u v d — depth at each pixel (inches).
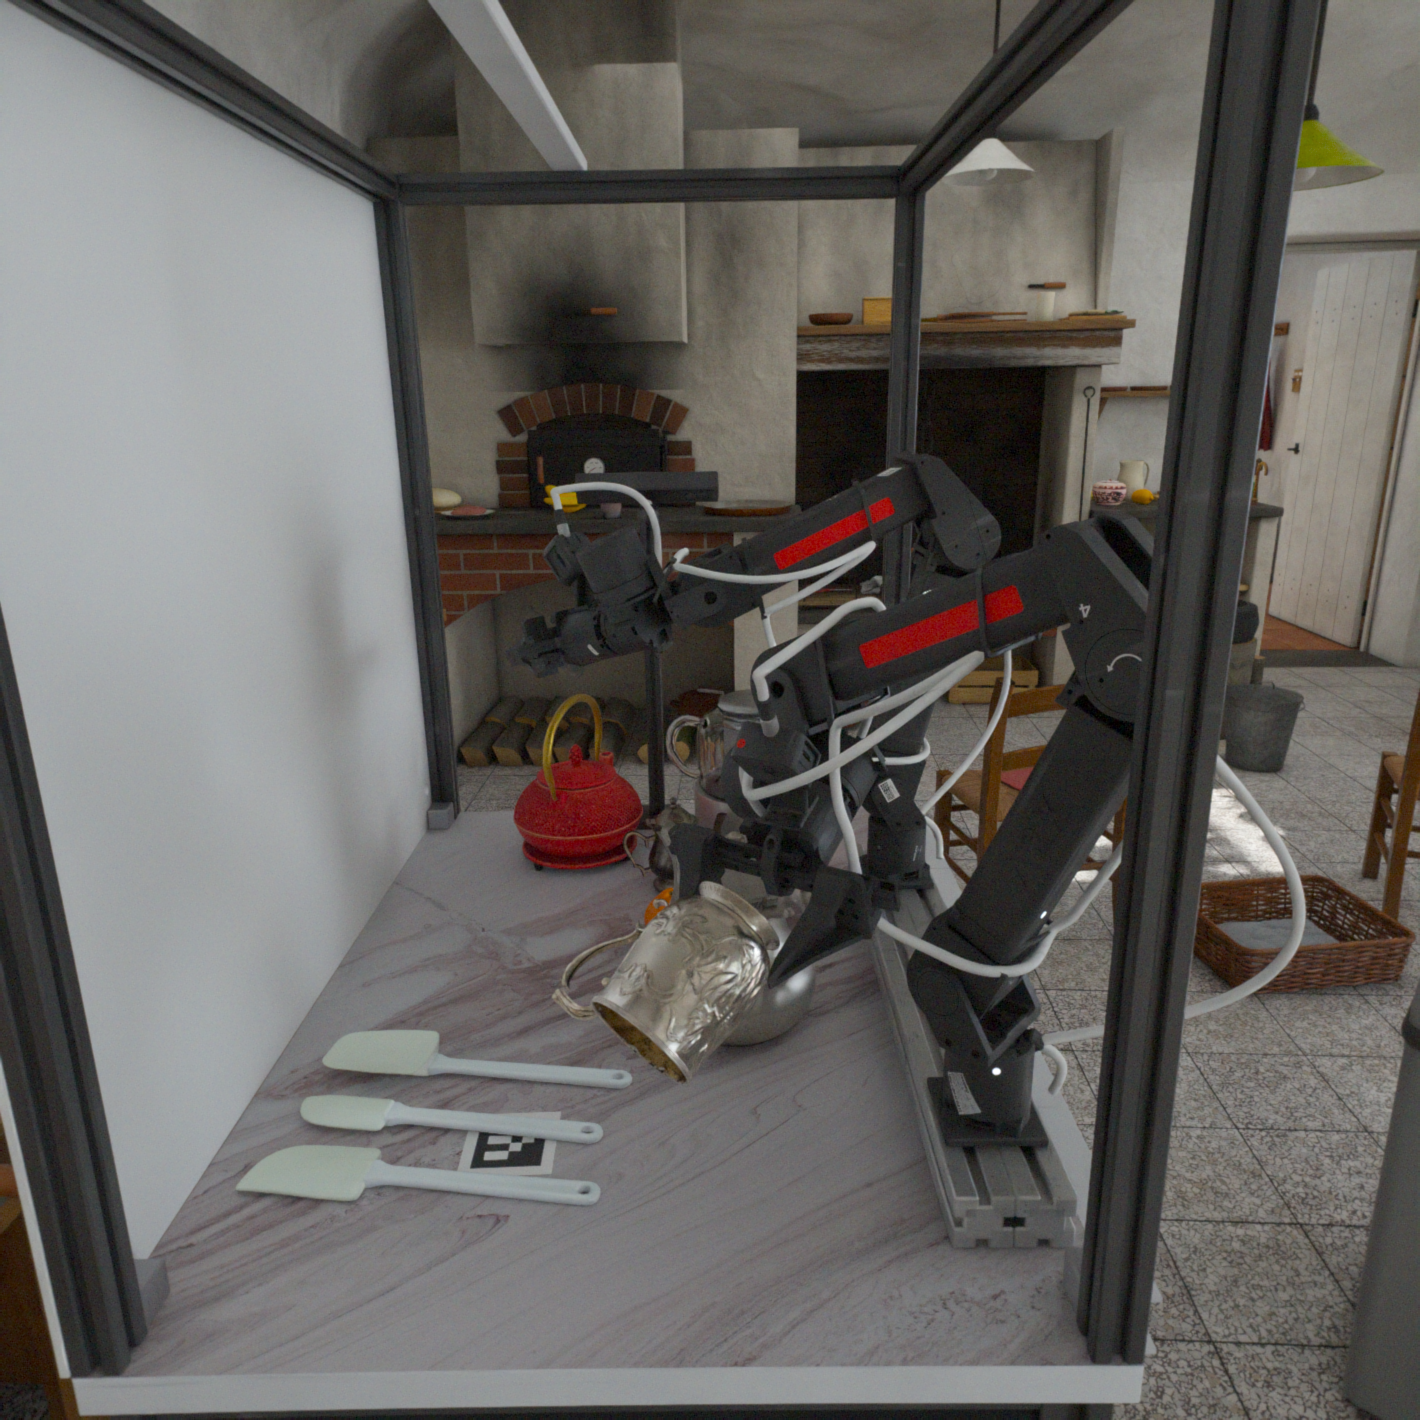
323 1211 29.21
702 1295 26.31
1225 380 18.52
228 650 32.55
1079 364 177.75
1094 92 178.49
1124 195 193.66
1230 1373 63.68
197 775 30.53
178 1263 27.61
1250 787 153.82
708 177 46.78
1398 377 215.19
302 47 130.74
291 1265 27.46
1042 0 26.66
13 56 23.17
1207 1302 68.50
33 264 23.64
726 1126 32.23
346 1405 24.74
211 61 29.71
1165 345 200.51
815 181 47.05
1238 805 147.37
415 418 49.71
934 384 192.81
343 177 42.16
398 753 49.59
